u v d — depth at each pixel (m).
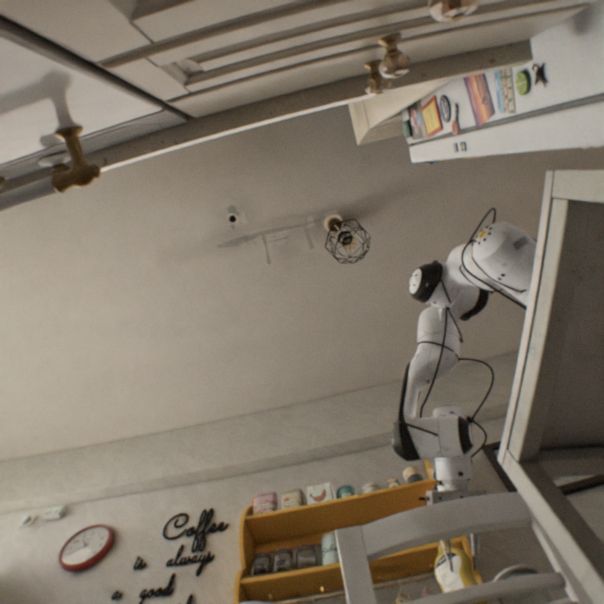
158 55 0.282
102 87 0.314
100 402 2.637
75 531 2.036
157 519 2.007
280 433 2.358
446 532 0.750
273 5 0.249
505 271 0.768
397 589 1.371
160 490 2.228
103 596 1.608
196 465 2.247
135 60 0.279
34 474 2.513
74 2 0.181
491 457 1.821
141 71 0.305
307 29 0.319
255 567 1.493
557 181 0.420
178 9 0.220
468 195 2.276
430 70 0.540
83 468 2.464
